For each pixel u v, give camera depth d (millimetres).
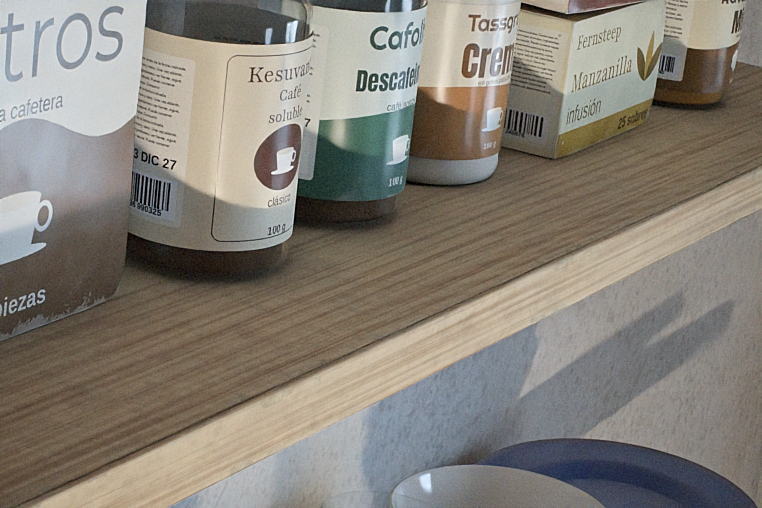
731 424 1888
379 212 941
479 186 1024
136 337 783
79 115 767
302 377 765
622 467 1432
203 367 763
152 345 777
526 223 975
